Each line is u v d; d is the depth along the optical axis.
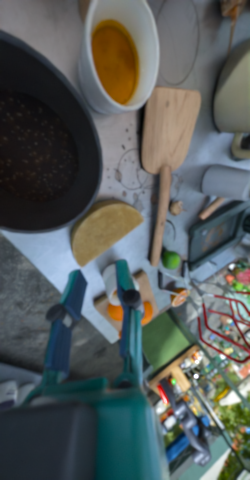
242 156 0.232
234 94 0.196
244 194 0.247
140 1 0.102
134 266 0.342
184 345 1.834
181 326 2.010
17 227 0.117
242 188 0.244
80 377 2.724
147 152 0.210
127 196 0.242
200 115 0.228
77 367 2.465
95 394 0.062
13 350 1.586
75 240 0.208
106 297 0.335
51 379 0.086
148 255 0.345
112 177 0.215
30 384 1.732
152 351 1.872
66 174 0.183
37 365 1.923
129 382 0.069
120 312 0.328
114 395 0.060
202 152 0.265
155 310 0.476
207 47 0.186
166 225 0.320
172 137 0.214
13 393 1.494
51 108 0.148
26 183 0.170
